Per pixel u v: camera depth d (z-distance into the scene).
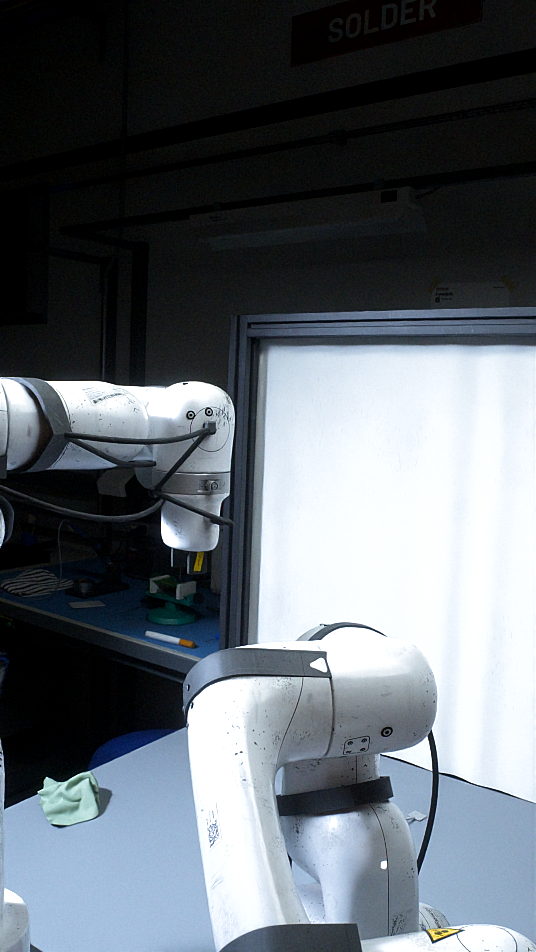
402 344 1.299
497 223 2.026
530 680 1.206
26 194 3.048
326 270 2.335
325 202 1.882
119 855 1.031
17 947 0.698
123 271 2.830
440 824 1.140
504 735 1.238
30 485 3.213
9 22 3.137
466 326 1.188
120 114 2.796
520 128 1.975
